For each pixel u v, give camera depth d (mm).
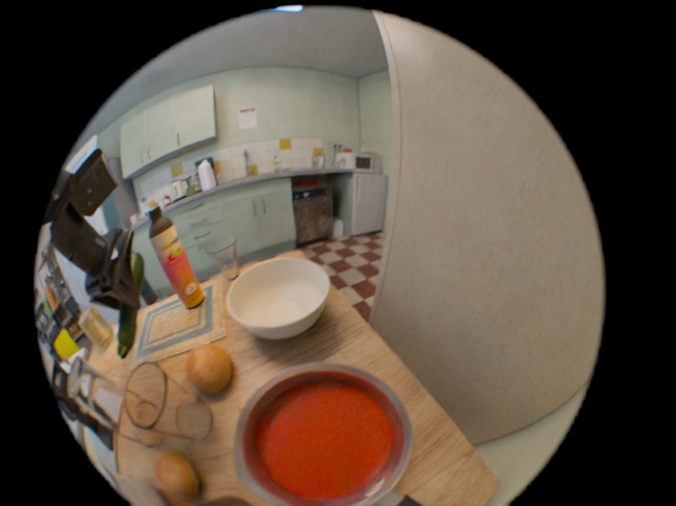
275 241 1798
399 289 352
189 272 262
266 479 77
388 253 349
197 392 174
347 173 1736
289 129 1502
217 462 105
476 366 201
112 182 56
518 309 122
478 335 195
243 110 1096
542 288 81
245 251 1695
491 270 156
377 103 1269
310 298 288
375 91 1135
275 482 81
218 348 199
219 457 111
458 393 242
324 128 1646
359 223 2120
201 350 179
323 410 139
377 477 81
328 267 1717
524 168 53
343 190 1943
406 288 331
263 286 302
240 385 191
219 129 1136
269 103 1155
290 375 142
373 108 1374
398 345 409
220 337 245
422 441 122
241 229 1540
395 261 336
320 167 1531
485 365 182
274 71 801
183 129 763
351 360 218
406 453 79
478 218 151
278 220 1674
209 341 238
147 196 1113
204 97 618
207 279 1680
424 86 87
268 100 1119
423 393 169
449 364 263
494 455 83
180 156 1097
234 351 231
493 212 126
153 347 216
